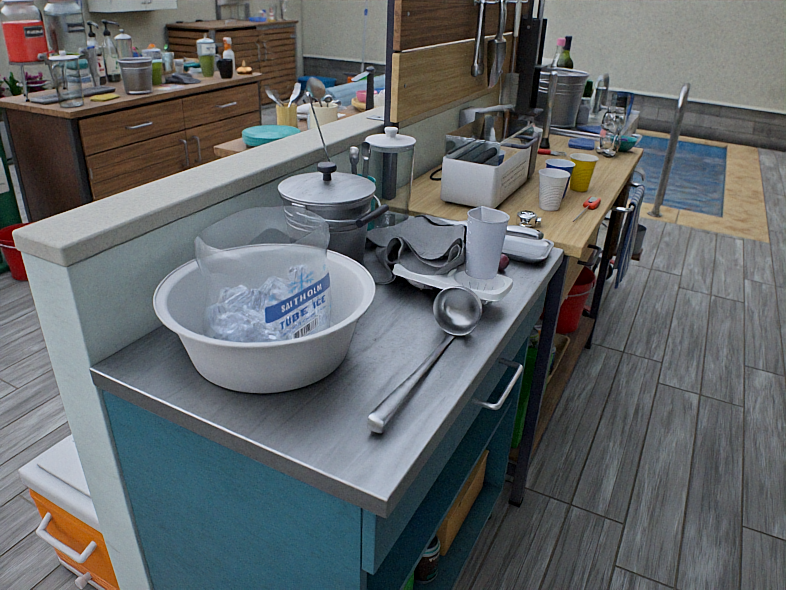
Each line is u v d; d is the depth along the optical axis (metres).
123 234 0.820
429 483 0.837
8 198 2.776
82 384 0.861
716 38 5.431
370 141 1.225
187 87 3.081
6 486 1.646
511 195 1.533
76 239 0.760
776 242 3.490
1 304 2.542
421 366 0.832
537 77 2.024
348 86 5.268
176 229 0.912
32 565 1.428
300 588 0.815
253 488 0.766
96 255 0.793
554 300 1.356
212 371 0.773
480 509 1.486
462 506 1.391
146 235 0.862
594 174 1.733
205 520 0.861
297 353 0.746
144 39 5.431
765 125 5.550
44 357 2.209
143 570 1.037
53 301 0.806
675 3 5.472
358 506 0.660
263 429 0.724
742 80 5.469
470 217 0.974
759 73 5.380
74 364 0.848
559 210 1.447
